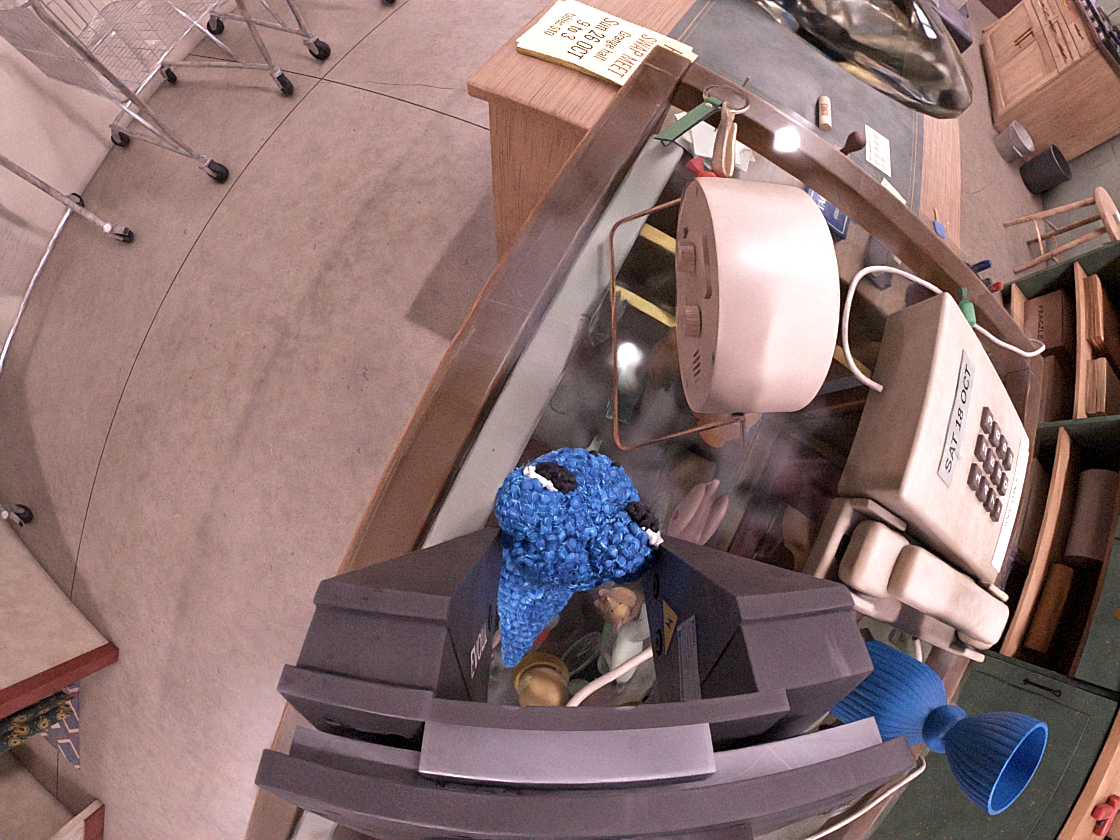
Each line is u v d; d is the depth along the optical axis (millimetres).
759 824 54
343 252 1189
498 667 567
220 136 1169
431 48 1278
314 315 1167
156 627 1015
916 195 538
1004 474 238
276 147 1190
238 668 1046
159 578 1036
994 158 1615
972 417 223
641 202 279
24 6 281
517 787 50
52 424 1007
